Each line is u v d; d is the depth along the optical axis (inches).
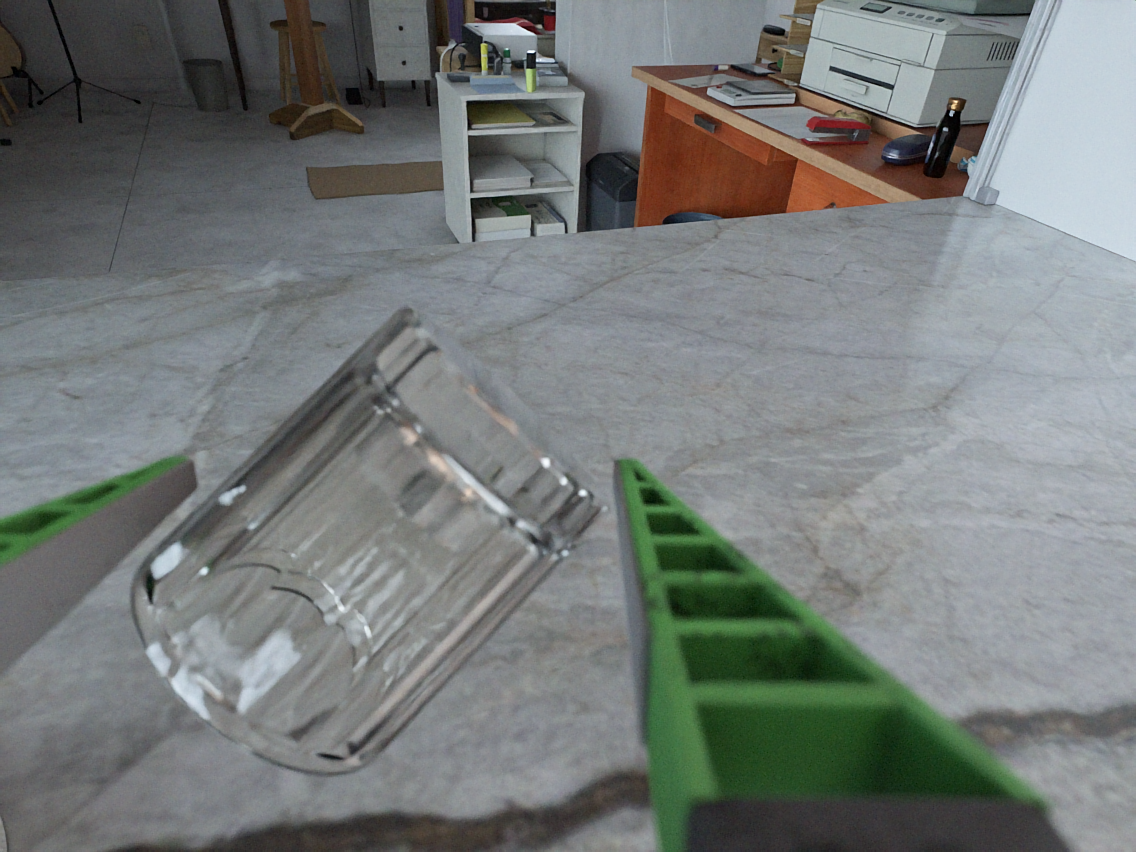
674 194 101.25
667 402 21.87
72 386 20.86
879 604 15.86
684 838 2.37
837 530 17.70
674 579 3.86
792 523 17.81
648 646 3.38
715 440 20.43
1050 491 19.39
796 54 83.10
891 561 16.95
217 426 19.72
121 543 4.99
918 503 18.69
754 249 32.17
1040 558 17.31
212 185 132.18
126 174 134.03
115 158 140.85
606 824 11.78
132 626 14.39
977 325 27.17
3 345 22.41
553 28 182.06
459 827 11.63
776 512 18.11
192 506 17.18
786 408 21.95
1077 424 22.08
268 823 11.54
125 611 14.67
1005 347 25.86
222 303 25.39
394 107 186.43
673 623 3.42
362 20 186.36
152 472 5.52
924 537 17.67
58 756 12.26
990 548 17.49
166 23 170.09
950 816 2.30
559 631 14.80
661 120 94.41
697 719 2.88
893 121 67.35
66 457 18.37
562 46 105.56
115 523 4.93
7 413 19.69
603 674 14.04
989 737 13.44
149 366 21.92
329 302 25.91
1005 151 37.99
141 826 11.43
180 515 16.92
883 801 2.35
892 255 32.40
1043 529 18.15
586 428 20.56
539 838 11.55
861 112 67.28
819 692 2.91
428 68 183.99
